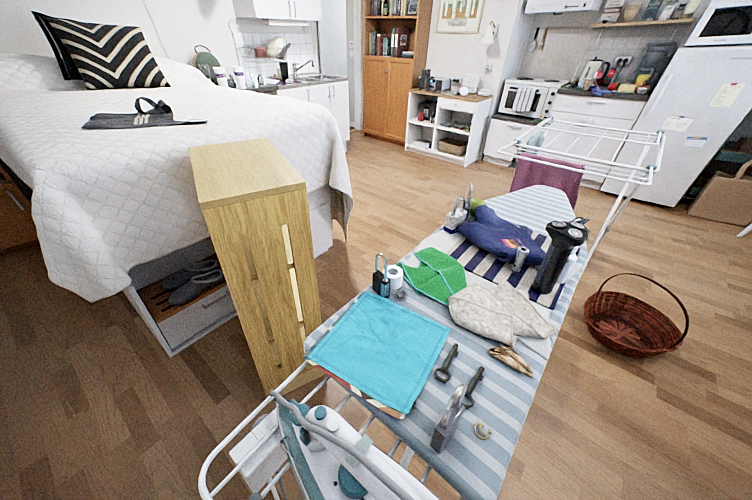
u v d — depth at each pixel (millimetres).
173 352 1504
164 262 1571
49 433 1246
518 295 618
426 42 3647
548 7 2930
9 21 2033
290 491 1083
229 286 930
